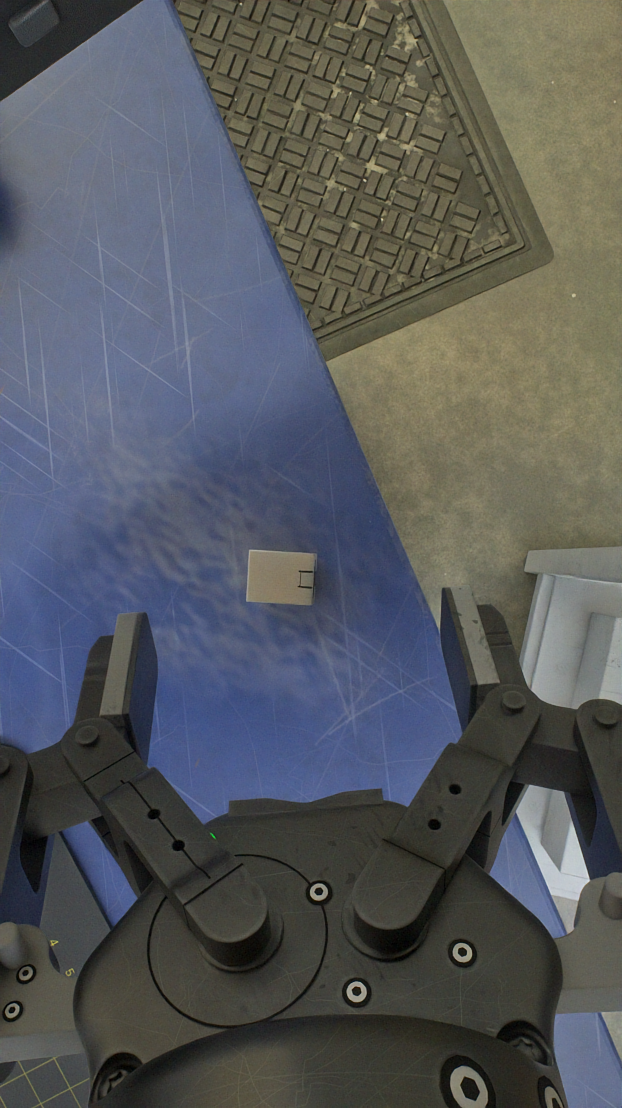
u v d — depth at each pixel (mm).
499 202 1249
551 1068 130
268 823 170
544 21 1251
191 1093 112
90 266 260
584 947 153
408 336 1261
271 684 258
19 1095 259
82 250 260
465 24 1257
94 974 149
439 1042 115
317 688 257
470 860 163
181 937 153
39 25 162
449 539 1258
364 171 1258
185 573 259
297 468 257
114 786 178
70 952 258
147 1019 142
